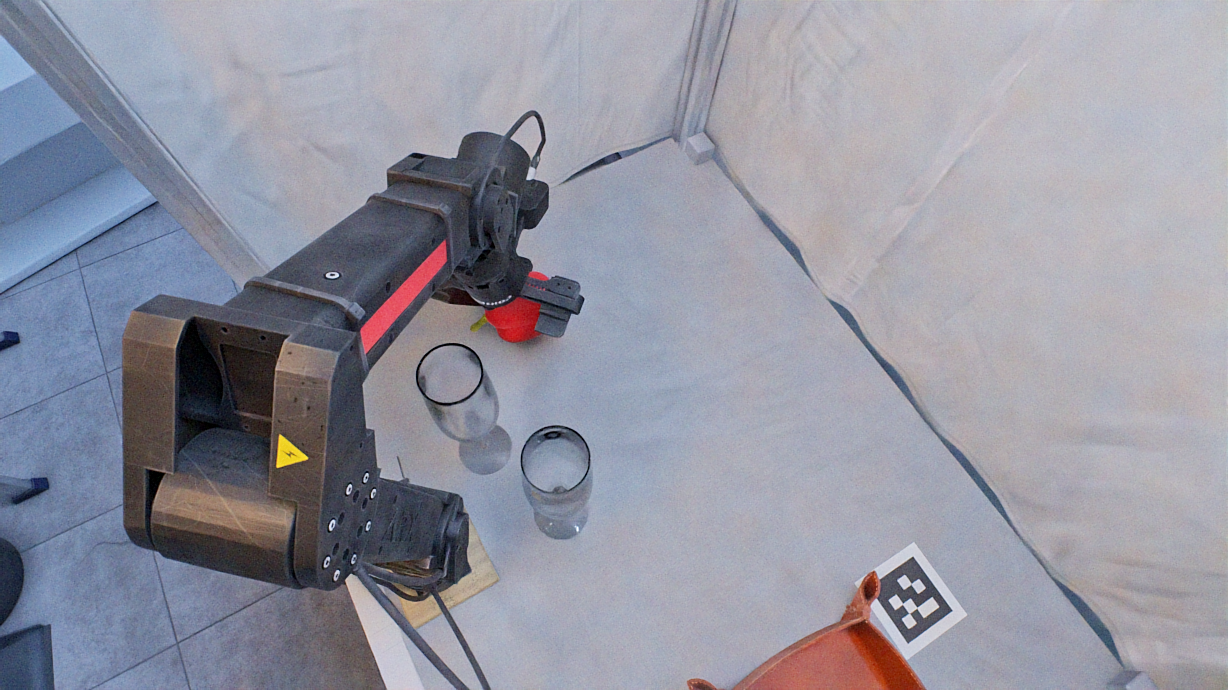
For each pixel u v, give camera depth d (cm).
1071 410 54.2
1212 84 35.7
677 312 75.5
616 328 74.3
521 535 63.8
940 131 52.4
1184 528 48.5
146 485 24.8
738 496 66.3
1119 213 43.5
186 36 46.1
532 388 70.7
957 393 64.6
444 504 51.0
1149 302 43.7
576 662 59.0
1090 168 43.7
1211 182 37.6
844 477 67.5
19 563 126.1
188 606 125.7
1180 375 44.6
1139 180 41.5
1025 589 63.2
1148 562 52.9
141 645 122.4
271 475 24.1
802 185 73.1
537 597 61.3
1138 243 42.9
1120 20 38.4
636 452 67.9
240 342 24.3
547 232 79.8
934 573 63.5
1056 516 60.0
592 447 68.0
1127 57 38.6
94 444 139.1
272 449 23.8
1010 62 45.0
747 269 78.5
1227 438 43.3
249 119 54.1
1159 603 55.0
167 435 24.1
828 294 76.7
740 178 82.9
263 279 27.1
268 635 124.0
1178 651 54.6
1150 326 44.6
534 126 72.1
